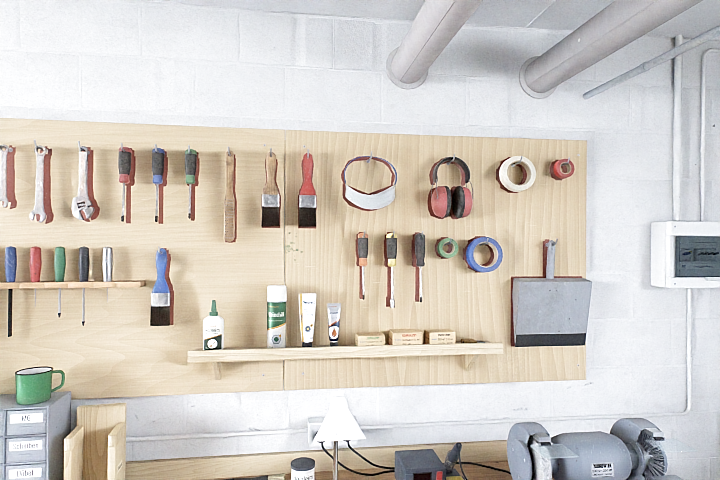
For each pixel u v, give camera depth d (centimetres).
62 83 146.0
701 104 174.9
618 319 171.3
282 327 145.1
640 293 172.5
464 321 160.7
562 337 162.5
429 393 161.5
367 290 156.1
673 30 169.1
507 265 162.8
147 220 146.8
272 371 151.8
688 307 173.5
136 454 148.7
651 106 173.3
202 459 148.3
